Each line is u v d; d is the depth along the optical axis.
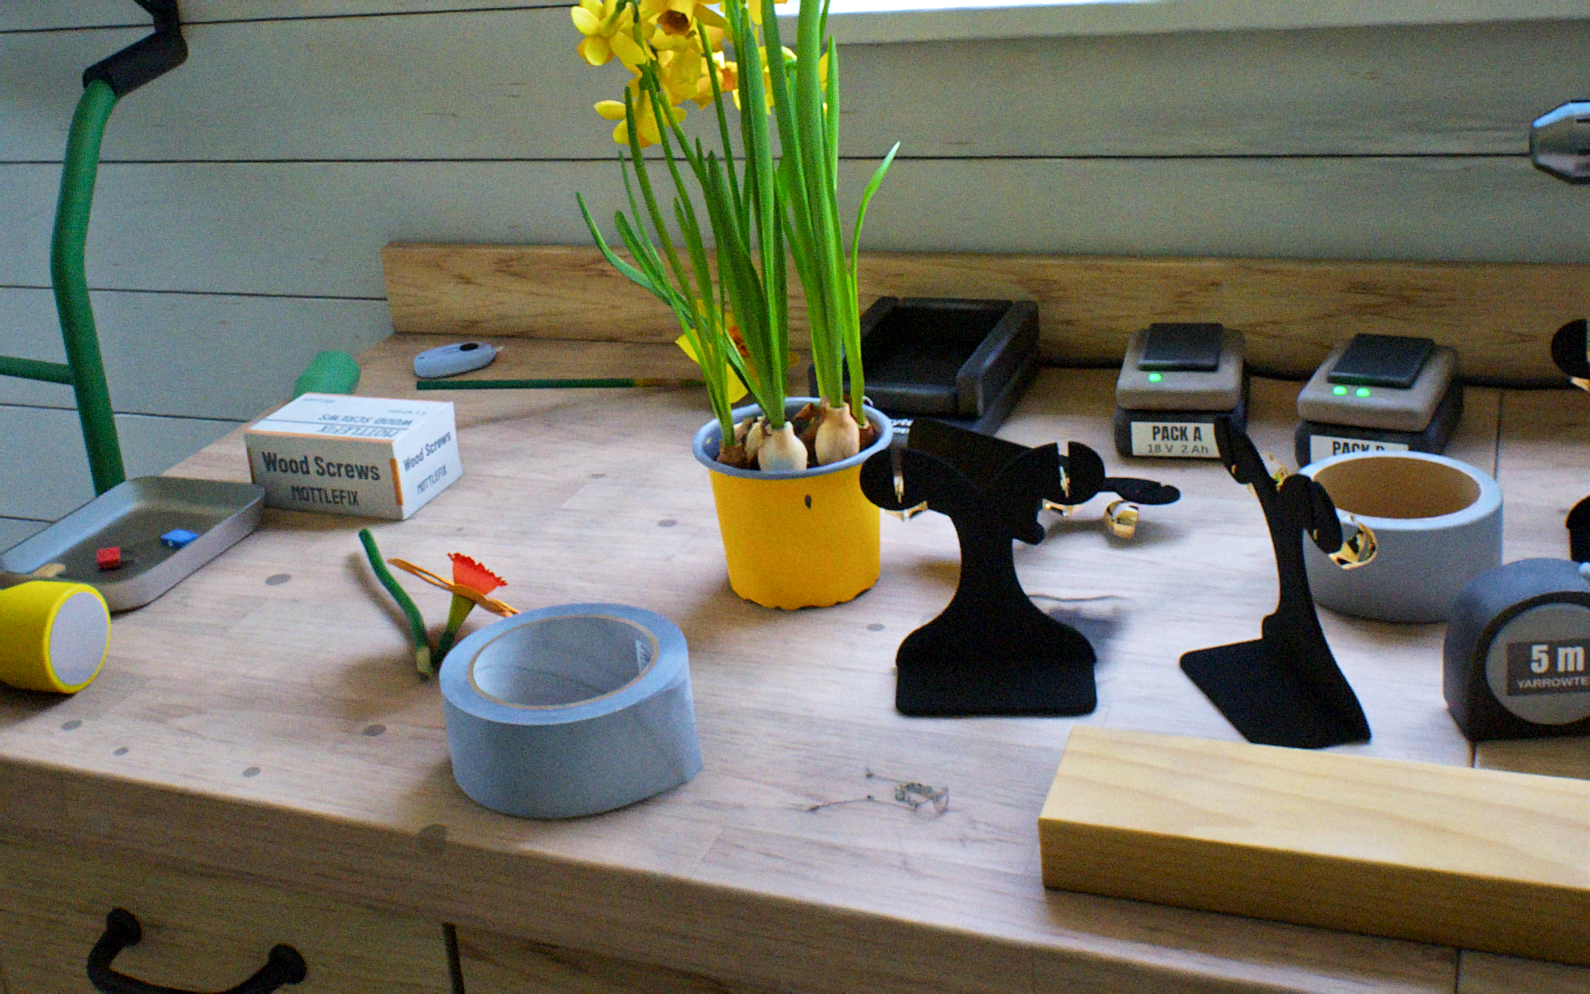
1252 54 1.161
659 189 1.367
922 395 1.120
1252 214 1.188
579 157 1.389
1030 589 0.939
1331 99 1.149
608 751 0.781
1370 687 0.814
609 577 1.007
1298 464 1.037
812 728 0.834
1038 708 0.822
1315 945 0.656
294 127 1.494
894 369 1.207
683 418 1.226
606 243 1.399
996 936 0.681
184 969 0.923
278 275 1.543
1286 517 0.786
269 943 0.892
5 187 1.648
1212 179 1.193
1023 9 1.144
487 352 1.373
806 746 0.820
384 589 1.024
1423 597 0.858
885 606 0.939
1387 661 0.834
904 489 0.836
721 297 0.931
